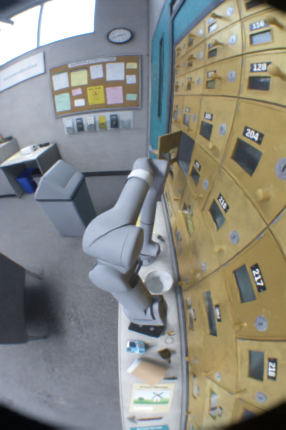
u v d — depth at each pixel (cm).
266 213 13.1
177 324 40.7
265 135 11.4
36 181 199.5
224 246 22.2
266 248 12.6
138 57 100.6
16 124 152.1
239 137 16.3
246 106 12.7
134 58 101.8
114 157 219.0
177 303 47.3
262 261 12.9
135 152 213.4
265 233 13.0
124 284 19.4
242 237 17.6
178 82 35.8
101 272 19.3
